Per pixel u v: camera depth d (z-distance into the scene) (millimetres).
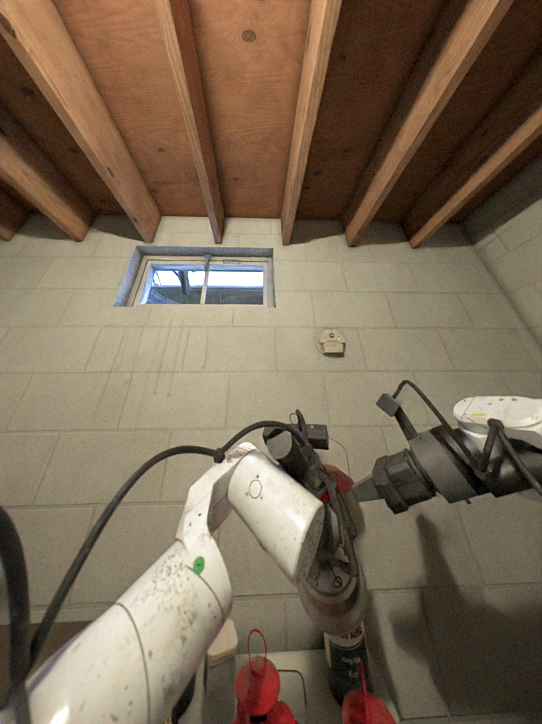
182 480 662
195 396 778
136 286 1095
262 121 819
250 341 888
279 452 238
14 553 103
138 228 1034
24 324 888
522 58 666
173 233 1175
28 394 762
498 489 252
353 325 943
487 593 573
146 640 124
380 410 780
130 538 597
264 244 1160
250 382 809
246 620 535
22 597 105
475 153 842
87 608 535
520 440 273
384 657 516
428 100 625
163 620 132
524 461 249
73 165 966
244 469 237
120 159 855
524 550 616
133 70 687
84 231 1131
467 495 285
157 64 675
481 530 633
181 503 636
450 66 554
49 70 558
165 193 1104
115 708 106
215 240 1118
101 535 598
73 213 1061
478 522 641
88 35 619
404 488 312
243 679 277
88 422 727
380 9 581
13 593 103
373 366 857
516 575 591
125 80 709
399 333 933
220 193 1093
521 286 1000
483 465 250
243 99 758
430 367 865
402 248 1187
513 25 606
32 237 1123
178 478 664
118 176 844
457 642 531
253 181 1047
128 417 738
